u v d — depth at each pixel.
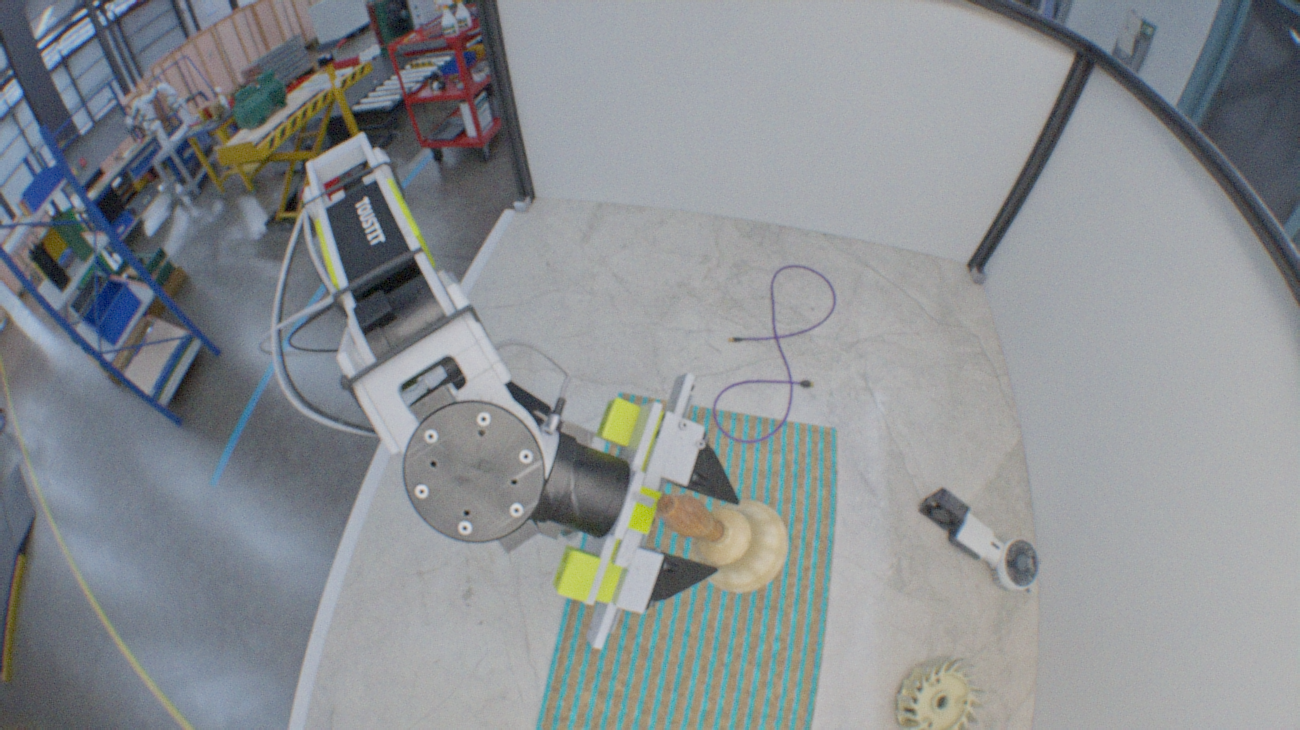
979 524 0.541
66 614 0.750
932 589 0.523
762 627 0.513
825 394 0.713
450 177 2.532
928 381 0.721
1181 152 0.279
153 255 1.874
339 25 5.100
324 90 2.176
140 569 1.080
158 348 1.569
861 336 0.778
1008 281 0.752
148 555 1.131
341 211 0.298
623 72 0.728
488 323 0.802
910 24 0.533
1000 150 0.652
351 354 0.214
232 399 1.642
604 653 0.498
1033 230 0.665
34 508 1.008
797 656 0.487
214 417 1.580
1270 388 0.158
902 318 0.802
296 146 2.330
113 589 0.970
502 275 0.870
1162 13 0.470
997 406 0.687
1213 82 0.392
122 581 1.012
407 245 0.282
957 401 0.696
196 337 1.647
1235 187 0.189
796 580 0.547
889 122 0.690
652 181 0.923
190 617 1.030
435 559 0.564
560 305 0.823
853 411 0.693
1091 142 0.472
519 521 0.181
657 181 0.921
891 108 0.666
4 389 1.535
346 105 2.209
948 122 0.649
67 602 0.795
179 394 1.646
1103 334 0.466
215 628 1.036
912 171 0.755
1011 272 0.741
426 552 0.569
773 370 0.740
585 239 0.923
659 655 0.496
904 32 0.548
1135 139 0.367
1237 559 0.157
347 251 0.278
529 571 0.562
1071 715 0.306
